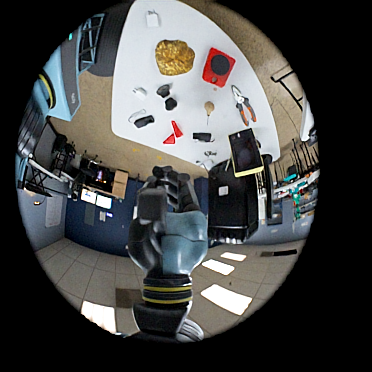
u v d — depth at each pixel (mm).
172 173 186
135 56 185
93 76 598
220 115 350
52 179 1354
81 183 2173
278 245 1632
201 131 457
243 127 364
